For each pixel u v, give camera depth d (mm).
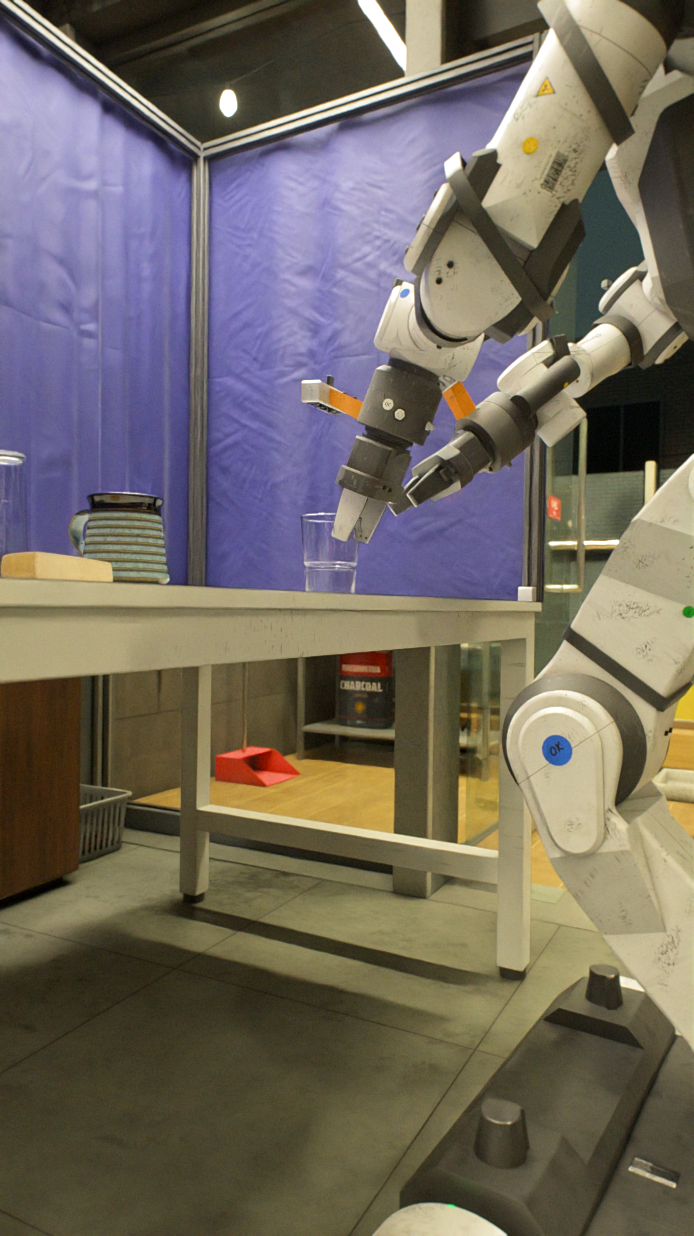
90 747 2668
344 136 1833
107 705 2691
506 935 1587
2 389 1550
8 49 1553
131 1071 1258
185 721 1966
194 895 1955
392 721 3843
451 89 1719
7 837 1909
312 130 1858
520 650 1571
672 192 738
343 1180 1027
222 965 1627
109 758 2713
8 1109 1163
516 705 858
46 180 1637
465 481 1074
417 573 1750
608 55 626
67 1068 1264
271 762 3514
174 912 1903
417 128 1749
